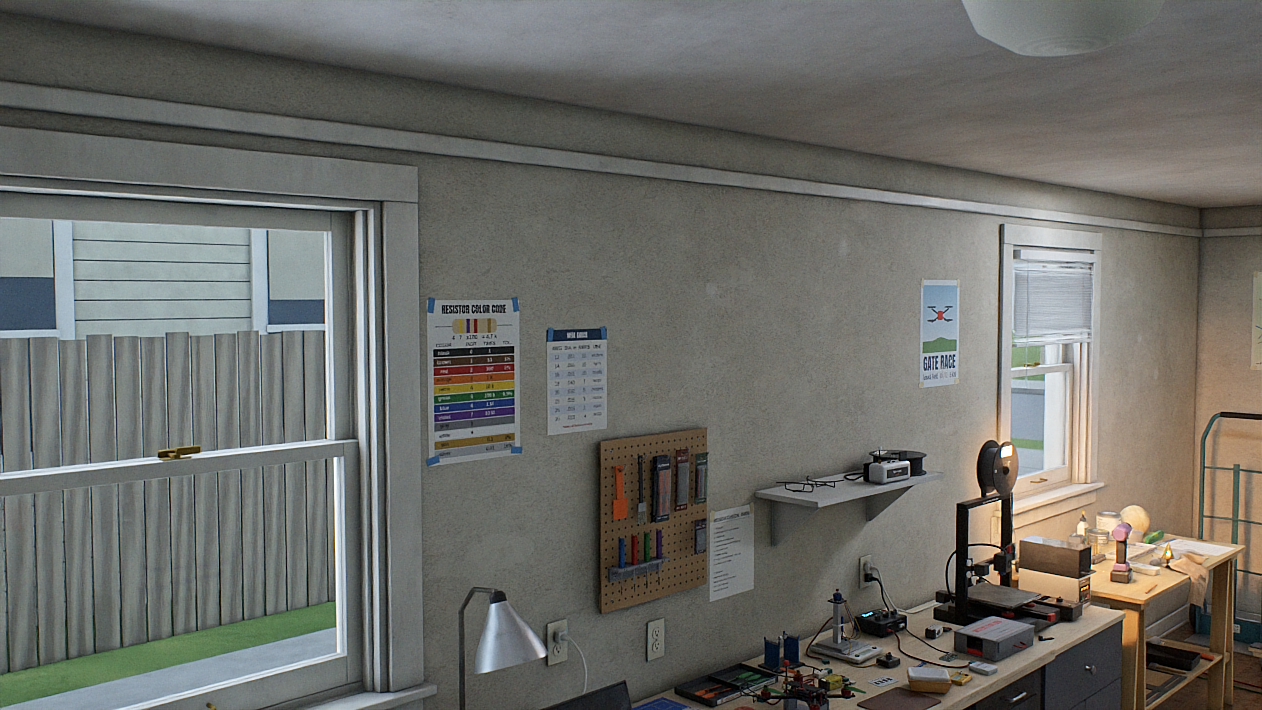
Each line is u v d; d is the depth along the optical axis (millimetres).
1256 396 6133
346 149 2399
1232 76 2504
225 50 2199
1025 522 4809
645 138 3059
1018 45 1531
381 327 2479
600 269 2954
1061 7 1428
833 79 2530
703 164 3236
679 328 3187
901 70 2430
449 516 2629
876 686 3213
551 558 2866
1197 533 6385
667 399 3161
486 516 2709
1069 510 5167
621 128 2992
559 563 2886
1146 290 5760
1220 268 6243
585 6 1888
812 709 2853
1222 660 4953
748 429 3431
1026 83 2582
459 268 2625
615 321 3001
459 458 2643
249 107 2239
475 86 2605
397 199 2473
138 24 2006
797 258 3581
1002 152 3829
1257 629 5892
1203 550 4913
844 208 3761
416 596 2549
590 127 2910
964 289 4377
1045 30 1470
